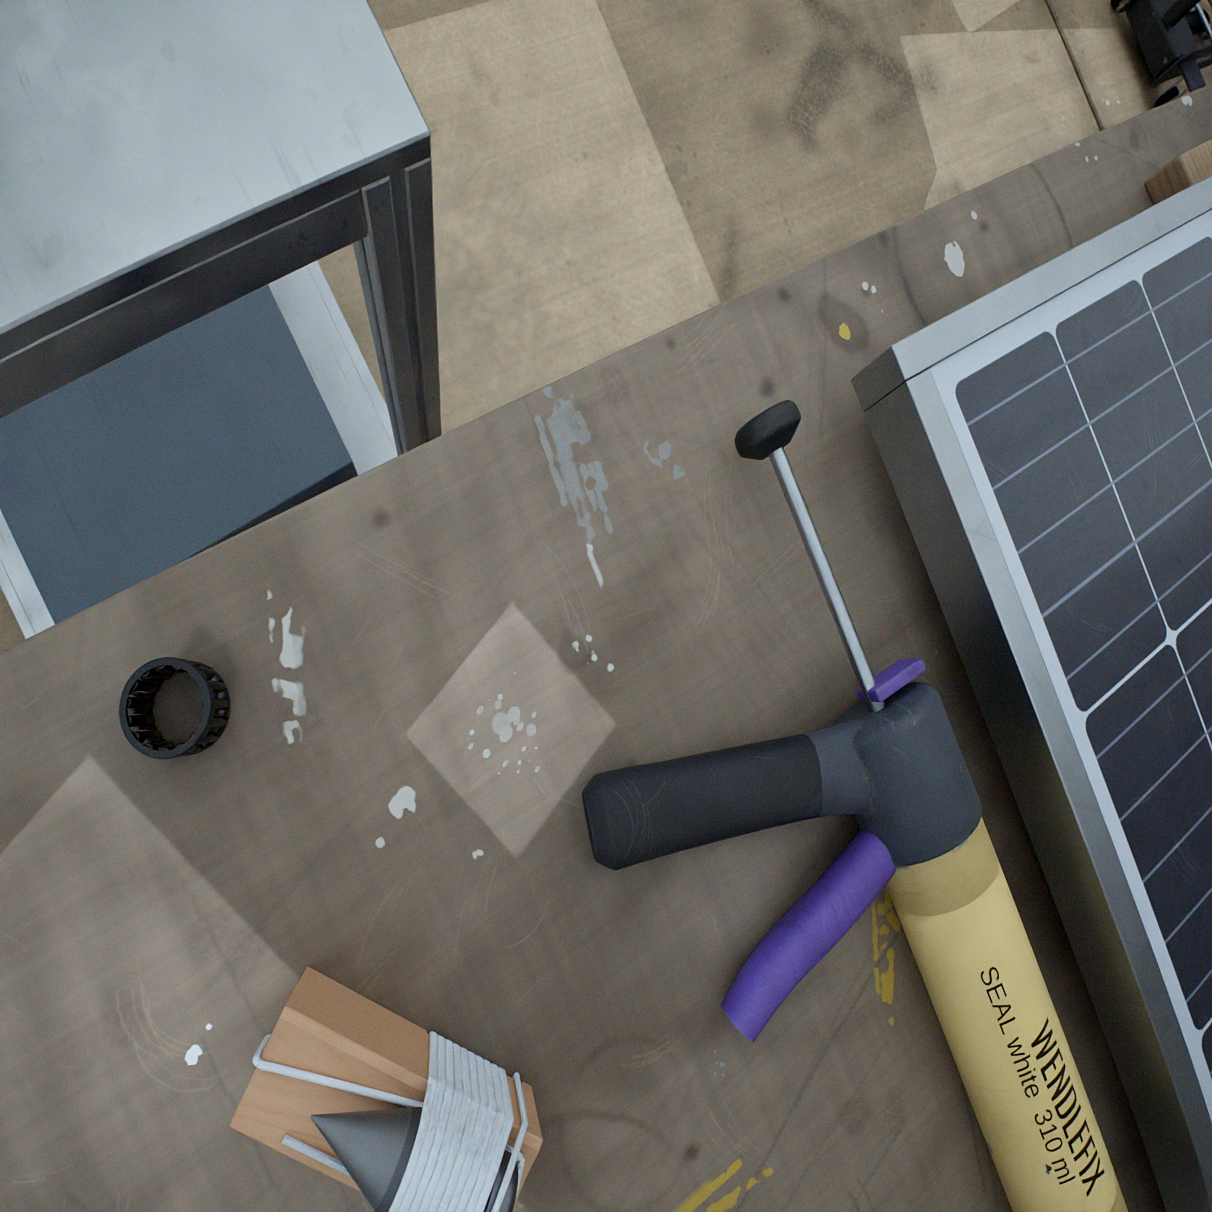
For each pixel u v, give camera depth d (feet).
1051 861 1.100
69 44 0.923
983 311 1.064
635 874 1.034
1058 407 1.096
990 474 1.043
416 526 0.997
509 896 0.982
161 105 0.951
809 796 0.988
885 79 4.942
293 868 0.910
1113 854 1.030
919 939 1.035
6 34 0.899
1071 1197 0.989
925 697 1.002
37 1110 0.804
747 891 1.080
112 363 2.675
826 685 1.152
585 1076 0.986
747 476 1.150
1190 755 1.102
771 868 1.094
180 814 0.880
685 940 1.045
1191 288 1.216
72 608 2.559
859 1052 1.105
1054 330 1.110
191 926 0.871
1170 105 1.554
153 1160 0.833
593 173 4.228
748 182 4.529
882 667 1.185
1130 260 1.178
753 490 1.150
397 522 0.990
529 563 1.036
